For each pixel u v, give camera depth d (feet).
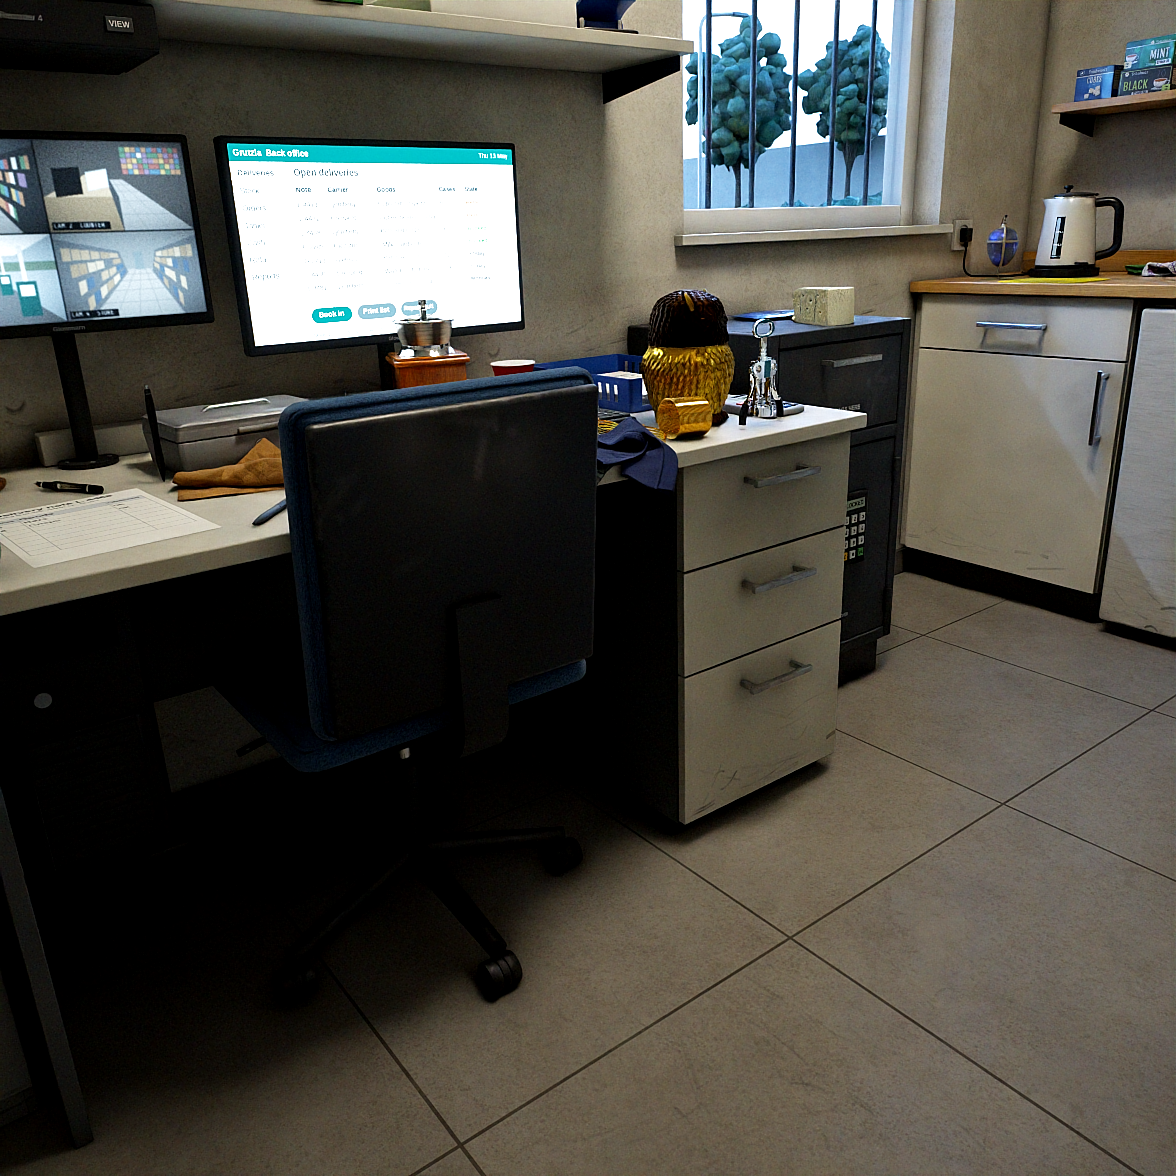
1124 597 8.478
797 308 7.165
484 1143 4.036
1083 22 9.496
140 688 4.137
